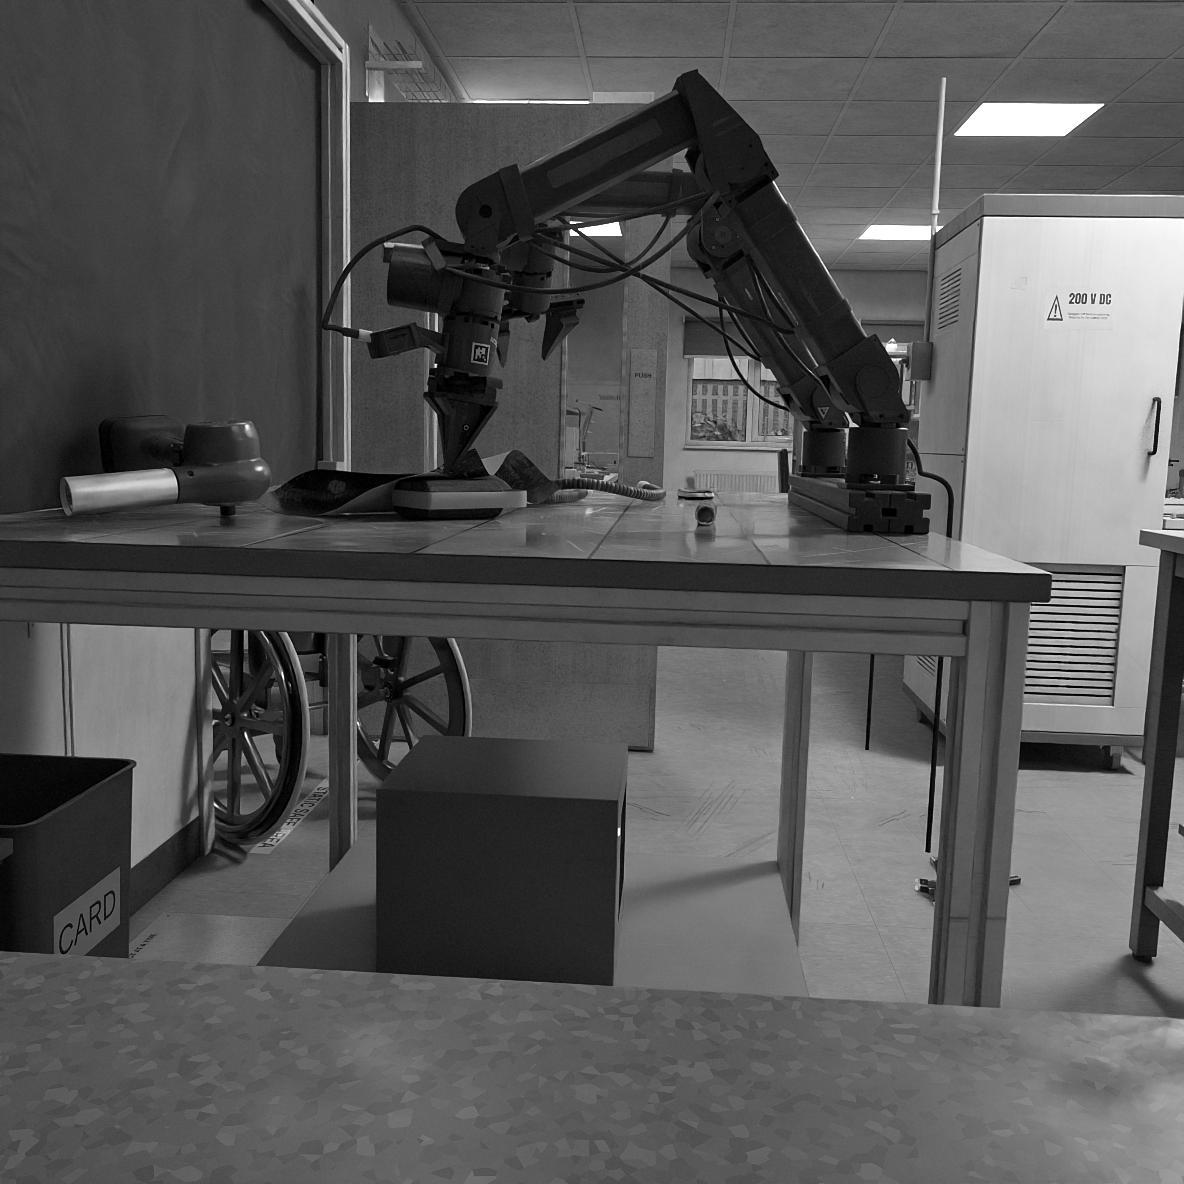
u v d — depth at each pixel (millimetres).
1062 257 3350
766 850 2810
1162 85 4972
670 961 1681
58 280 1172
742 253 1567
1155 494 3419
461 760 1722
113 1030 180
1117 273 3345
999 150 6113
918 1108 165
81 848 1495
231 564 831
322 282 2000
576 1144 154
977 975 847
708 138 1106
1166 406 3384
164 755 2472
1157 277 3338
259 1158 150
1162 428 3393
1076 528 3449
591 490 1593
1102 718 3518
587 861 1564
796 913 2072
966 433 3459
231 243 1601
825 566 802
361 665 3024
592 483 1557
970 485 3455
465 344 1138
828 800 3220
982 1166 152
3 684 1861
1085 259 3346
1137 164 6337
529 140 3448
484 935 1590
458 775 1646
